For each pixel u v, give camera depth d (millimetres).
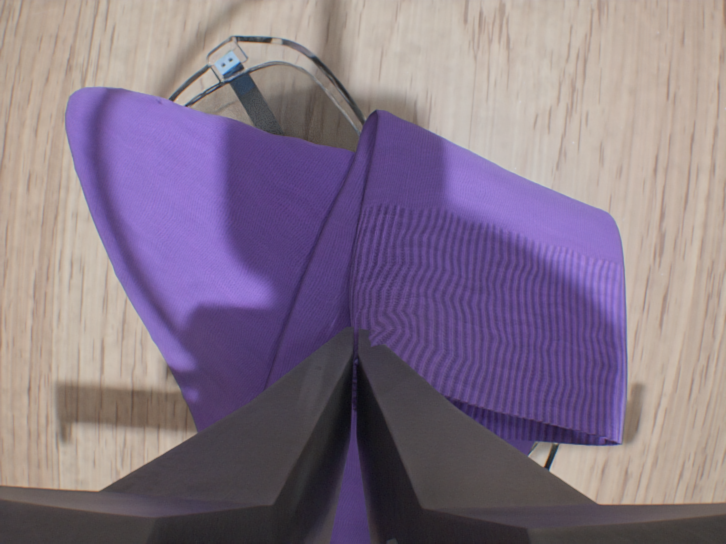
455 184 108
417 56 133
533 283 111
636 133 133
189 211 107
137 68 136
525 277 110
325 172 106
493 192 111
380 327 91
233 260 109
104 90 110
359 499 117
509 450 51
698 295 135
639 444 138
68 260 140
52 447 144
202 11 135
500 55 133
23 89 138
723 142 132
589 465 139
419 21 133
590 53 132
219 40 135
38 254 141
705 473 138
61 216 140
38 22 136
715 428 137
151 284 116
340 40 134
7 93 138
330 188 107
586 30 131
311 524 58
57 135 138
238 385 121
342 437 77
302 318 110
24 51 137
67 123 108
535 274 112
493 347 98
